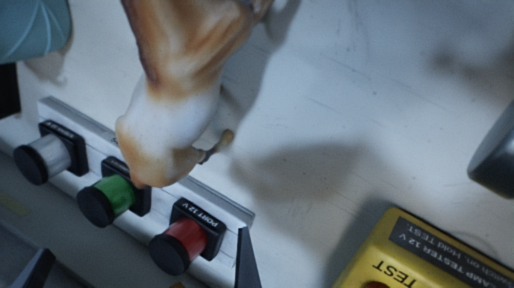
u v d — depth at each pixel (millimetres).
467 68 219
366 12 228
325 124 288
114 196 387
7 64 427
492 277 263
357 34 238
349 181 307
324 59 259
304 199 342
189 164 269
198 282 512
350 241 343
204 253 406
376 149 279
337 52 252
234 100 316
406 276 257
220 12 176
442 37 216
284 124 306
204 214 385
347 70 255
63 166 427
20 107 489
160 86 197
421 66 231
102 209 378
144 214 430
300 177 330
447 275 254
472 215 271
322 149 302
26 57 341
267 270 429
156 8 154
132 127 226
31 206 531
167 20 161
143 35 165
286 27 258
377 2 222
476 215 269
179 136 225
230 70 301
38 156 396
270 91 295
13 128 531
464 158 250
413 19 218
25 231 502
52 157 409
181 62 183
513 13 192
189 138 231
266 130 318
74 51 377
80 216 539
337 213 332
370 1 223
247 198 378
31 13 314
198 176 395
